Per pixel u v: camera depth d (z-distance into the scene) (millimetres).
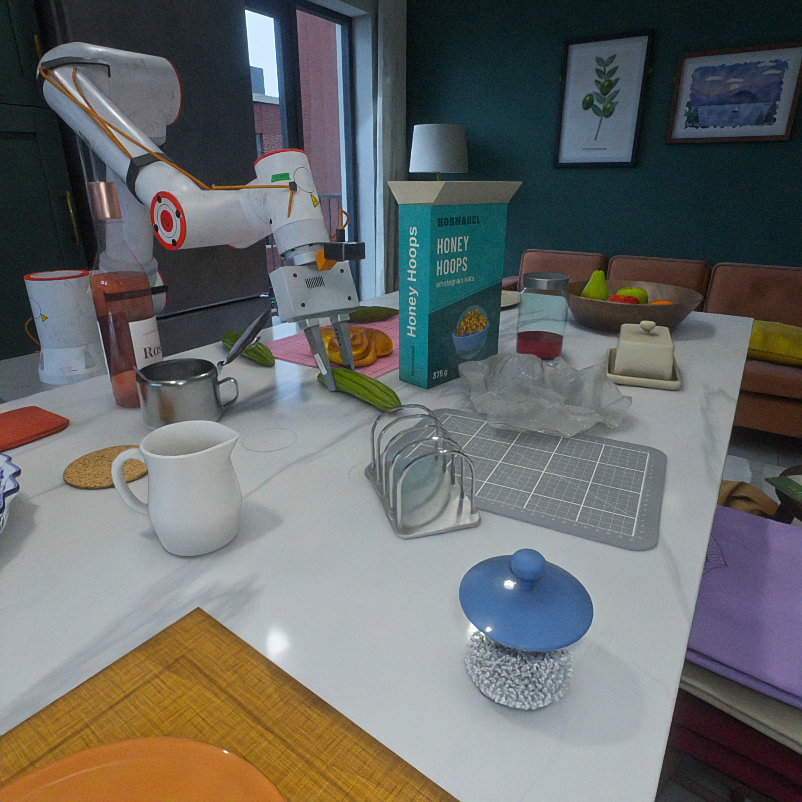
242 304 2307
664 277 3079
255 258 2315
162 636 382
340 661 365
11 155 1605
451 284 817
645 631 389
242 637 384
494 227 854
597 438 676
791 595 584
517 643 292
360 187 4045
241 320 2320
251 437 684
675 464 620
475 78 3598
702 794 903
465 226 805
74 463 608
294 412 759
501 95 3542
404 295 823
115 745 293
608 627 393
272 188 773
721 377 897
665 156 3150
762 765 524
